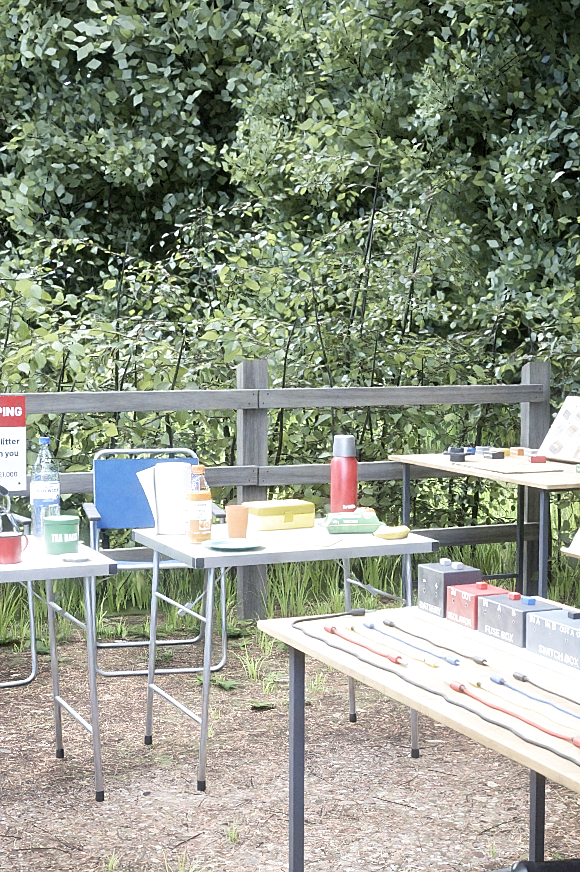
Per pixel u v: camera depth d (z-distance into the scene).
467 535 6.968
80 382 6.894
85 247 20.059
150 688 4.638
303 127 14.702
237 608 6.608
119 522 5.930
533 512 7.160
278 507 4.620
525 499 7.157
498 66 13.061
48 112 19.519
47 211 19.952
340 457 4.774
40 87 19.474
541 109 12.852
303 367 7.507
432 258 8.768
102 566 3.978
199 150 18.700
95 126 19.535
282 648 5.959
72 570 3.944
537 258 12.972
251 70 18.075
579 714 2.234
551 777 1.967
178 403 6.313
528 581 7.177
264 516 4.599
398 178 16.111
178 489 4.501
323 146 16.894
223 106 19.202
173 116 18.443
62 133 19.237
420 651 2.660
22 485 6.050
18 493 6.050
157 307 20.182
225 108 19.231
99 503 5.925
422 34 13.759
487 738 2.118
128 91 19.622
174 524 4.508
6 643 6.052
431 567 2.948
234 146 18.223
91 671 4.058
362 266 7.497
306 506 4.668
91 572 3.967
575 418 6.349
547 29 13.349
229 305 8.411
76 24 17.938
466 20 13.757
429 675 2.478
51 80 21.026
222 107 19.186
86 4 19.207
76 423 6.478
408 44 14.489
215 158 19.108
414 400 6.794
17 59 19.465
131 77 19.548
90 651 4.053
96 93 19.209
